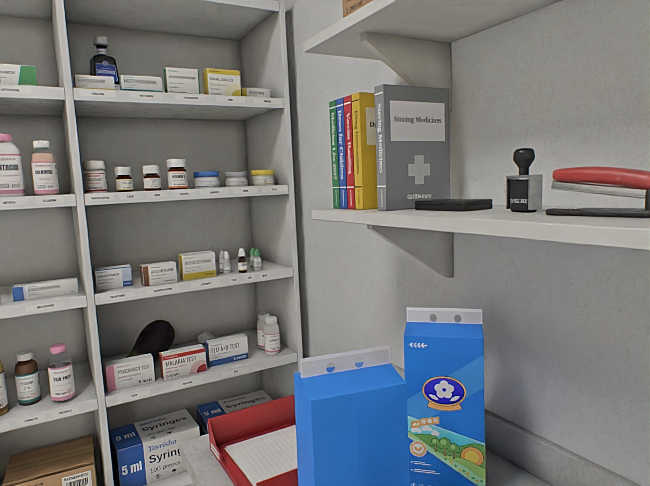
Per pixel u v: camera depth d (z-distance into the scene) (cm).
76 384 139.6
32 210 147.7
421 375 78.3
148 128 161.9
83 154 153.2
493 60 85.7
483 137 89.3
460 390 77.0
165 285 134.6
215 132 173.0
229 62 173.3
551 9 75.2
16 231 146.2
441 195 90.4
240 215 180.2
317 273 151.9
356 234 130.1
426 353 77.6
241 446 97.1
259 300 182.4
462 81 92.4
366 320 129.9
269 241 168.2
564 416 80.3
